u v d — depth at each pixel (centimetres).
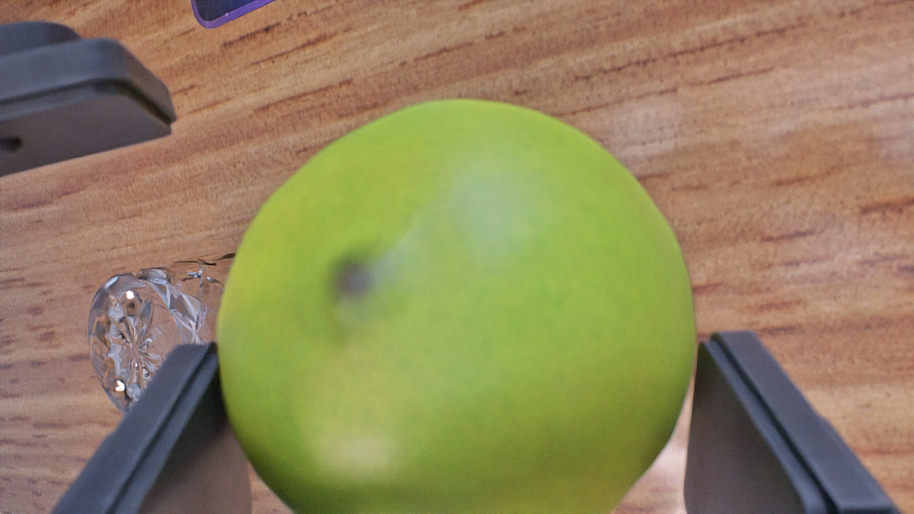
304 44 42.0
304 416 8.7
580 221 8.6
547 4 34.3
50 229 57.6
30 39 10.0
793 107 29.7
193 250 49.4
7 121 9.4
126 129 11.2
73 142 11.1
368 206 8.9
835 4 28.4
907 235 28.3
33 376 62.0
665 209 32.9
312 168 10.0
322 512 9.3
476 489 8.3
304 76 42.4
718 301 32.3
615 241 8.8
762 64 30.0
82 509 7.7
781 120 30.0
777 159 30.3
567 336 8.1
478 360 8.0
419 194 8.7
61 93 9.4
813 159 29.6
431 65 38.0
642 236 9.2
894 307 28.9
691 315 10.4
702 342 10.8
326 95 41.7
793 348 31.0
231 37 44.8
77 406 59.3
